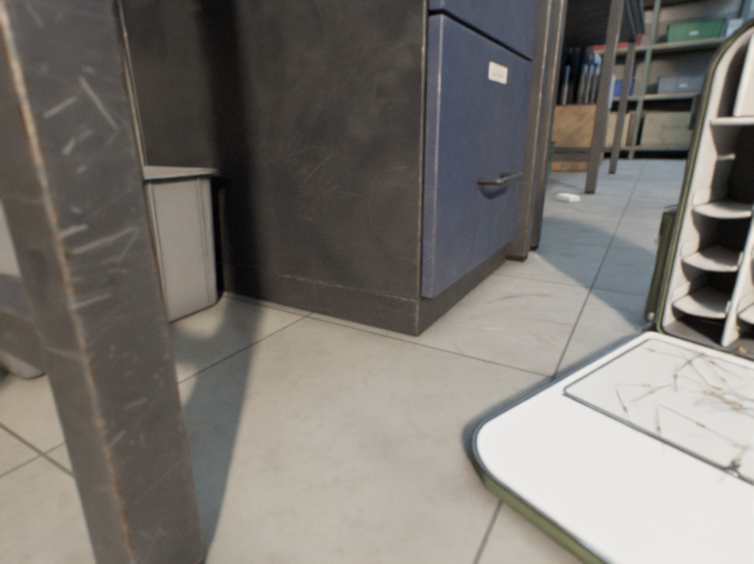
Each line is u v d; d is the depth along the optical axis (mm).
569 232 1142
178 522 234
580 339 547
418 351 521
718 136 496
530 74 755
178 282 603
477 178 604
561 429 358
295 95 554
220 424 393
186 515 238
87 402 189
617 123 2663
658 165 3388
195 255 620
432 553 270
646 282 753
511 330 575
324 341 550
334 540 279
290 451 358
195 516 243
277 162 598
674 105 4213
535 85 782
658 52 4117
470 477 329
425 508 302
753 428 356
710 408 382
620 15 1649
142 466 210
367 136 517
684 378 428
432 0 441
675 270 521
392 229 533
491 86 596
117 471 200
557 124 2928
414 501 308
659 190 1938
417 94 472
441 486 321
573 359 499
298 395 436
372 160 522
